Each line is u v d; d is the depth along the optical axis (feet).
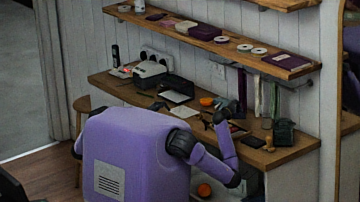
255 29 13.332
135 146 11.245
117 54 15.832
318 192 13.154
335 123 12.390
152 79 15.113
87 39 18.232
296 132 13.060
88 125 11.830
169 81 14.535
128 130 11.389
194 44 13.562
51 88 19.682
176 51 15.430
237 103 12.724
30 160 19.337
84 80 18.927
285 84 13.108
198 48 14.790
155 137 11.298
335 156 12.599
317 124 12.741
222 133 12.125
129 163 11.360
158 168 11.406
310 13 12.150
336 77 12.086
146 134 11.263
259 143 12.658
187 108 14.215
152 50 15.926
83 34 18.323
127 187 11.473
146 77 15.024
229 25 13.869
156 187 11.464
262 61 12.422
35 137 20.536
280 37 12.878
